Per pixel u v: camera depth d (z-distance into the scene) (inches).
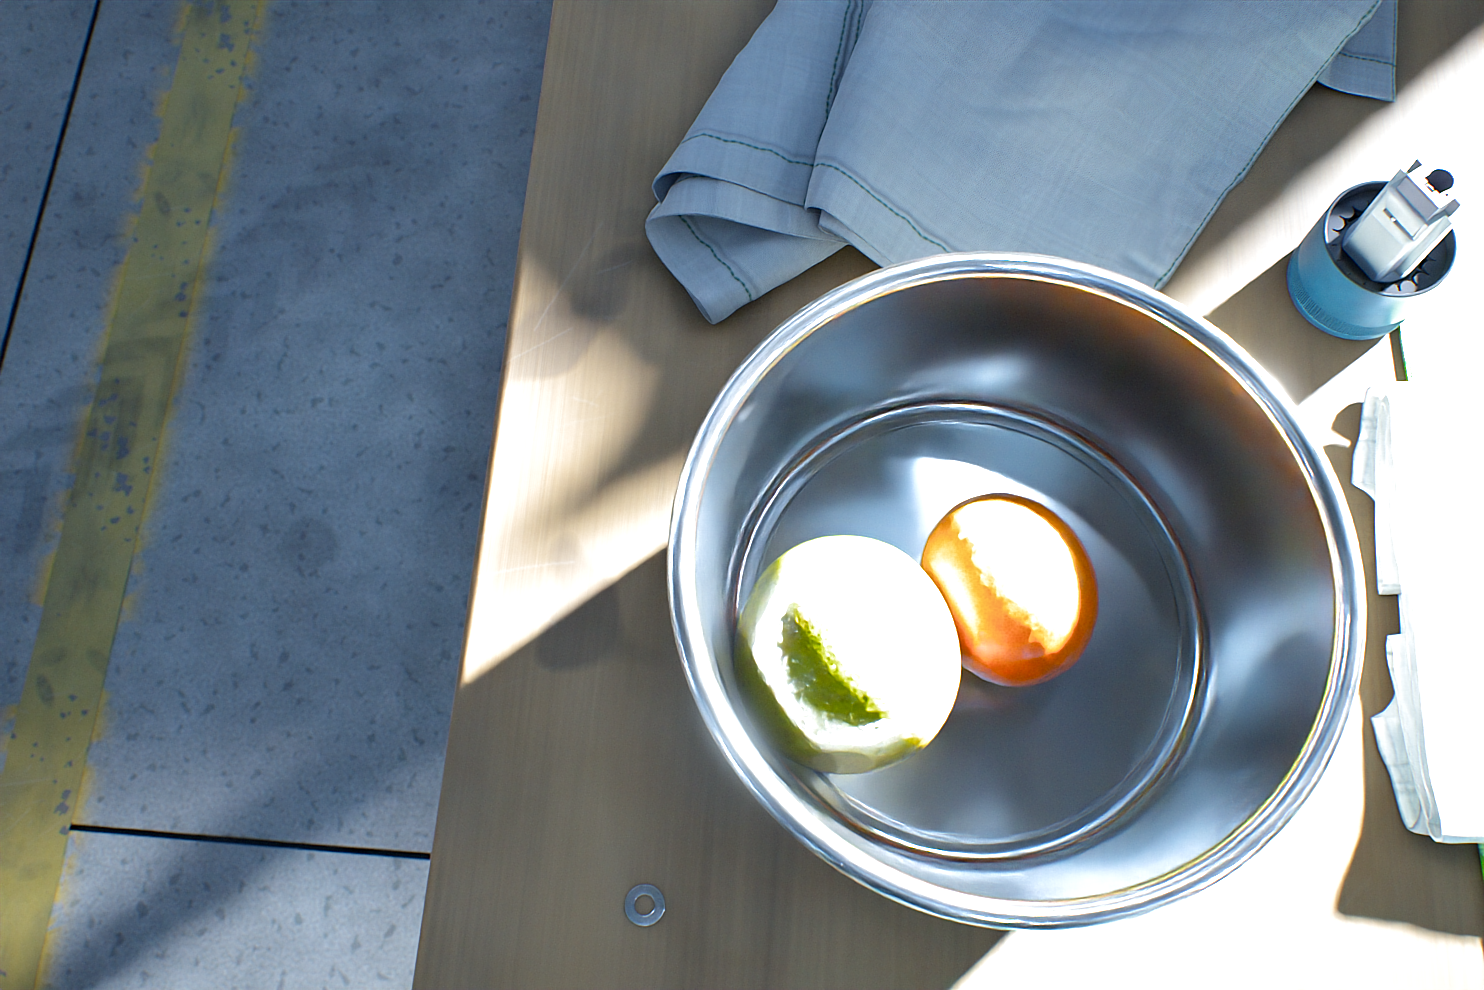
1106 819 17.08
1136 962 16.63
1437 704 17.37
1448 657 17.57
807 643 14.81
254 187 54.56
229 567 49.47
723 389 15.67
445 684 48.26
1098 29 20.16
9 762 47.02
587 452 18.62
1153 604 17.97
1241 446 16.45
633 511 18.36
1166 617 17.92
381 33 57.07
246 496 50.36
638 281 19.49
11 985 44.70
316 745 47.47
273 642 48.61
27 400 51.39
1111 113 20.00
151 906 45.62
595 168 20.07
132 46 56.58
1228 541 17.22
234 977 44.95
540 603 17.92
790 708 14.93
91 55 56.39
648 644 17.78
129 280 53.07
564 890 16.75
